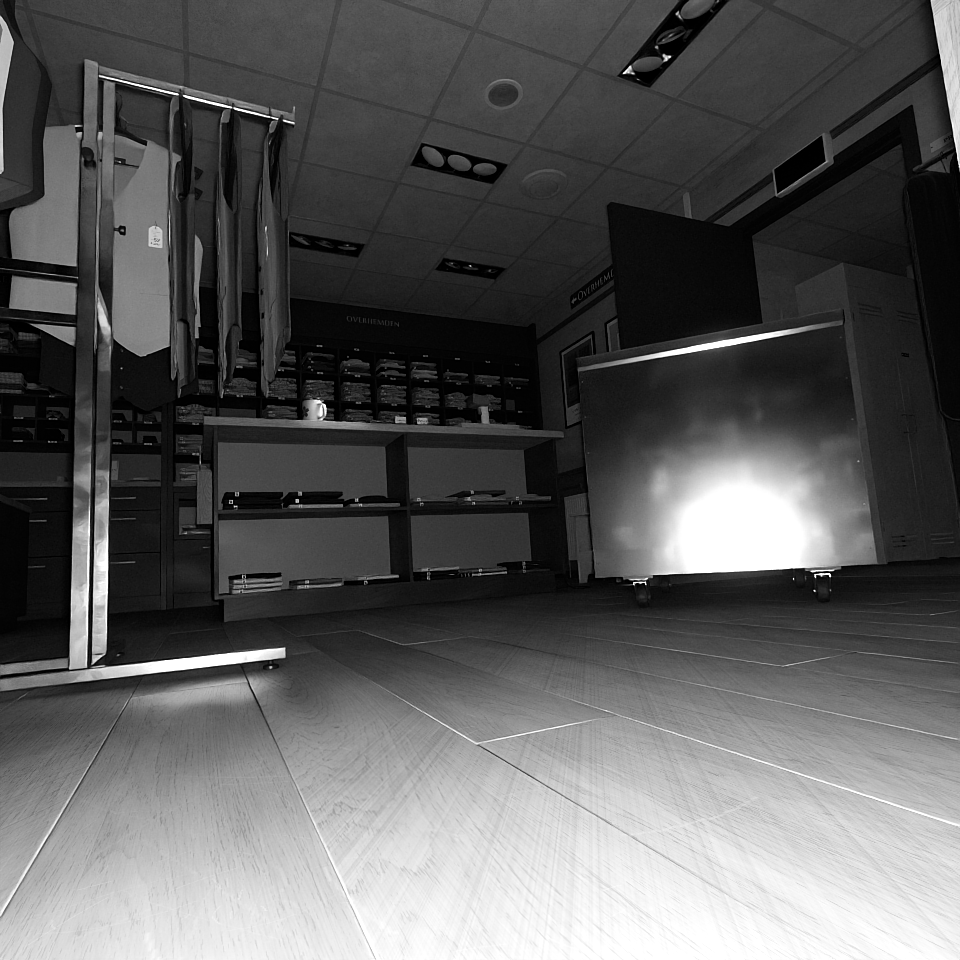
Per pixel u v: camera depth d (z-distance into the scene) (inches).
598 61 118.38
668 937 12.13
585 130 137.41
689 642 50.22
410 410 208.52
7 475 170.02
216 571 105.42
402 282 205.38
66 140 60.42
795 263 199.32
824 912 12.66
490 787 20.76
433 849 16.50
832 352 75.02
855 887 13.49
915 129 111.46
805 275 200.67
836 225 185.73
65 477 169.11
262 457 124.50
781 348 77.28
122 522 164.55
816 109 129.84
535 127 135.46
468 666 45.49
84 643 44.64
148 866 16.56
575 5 106.06
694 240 140.32
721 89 127.62
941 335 87.15
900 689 30.59
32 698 43.19
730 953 11.54
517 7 105.75
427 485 138.91
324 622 92.23
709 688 33.40
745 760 21.89
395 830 17.84
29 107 41.08
